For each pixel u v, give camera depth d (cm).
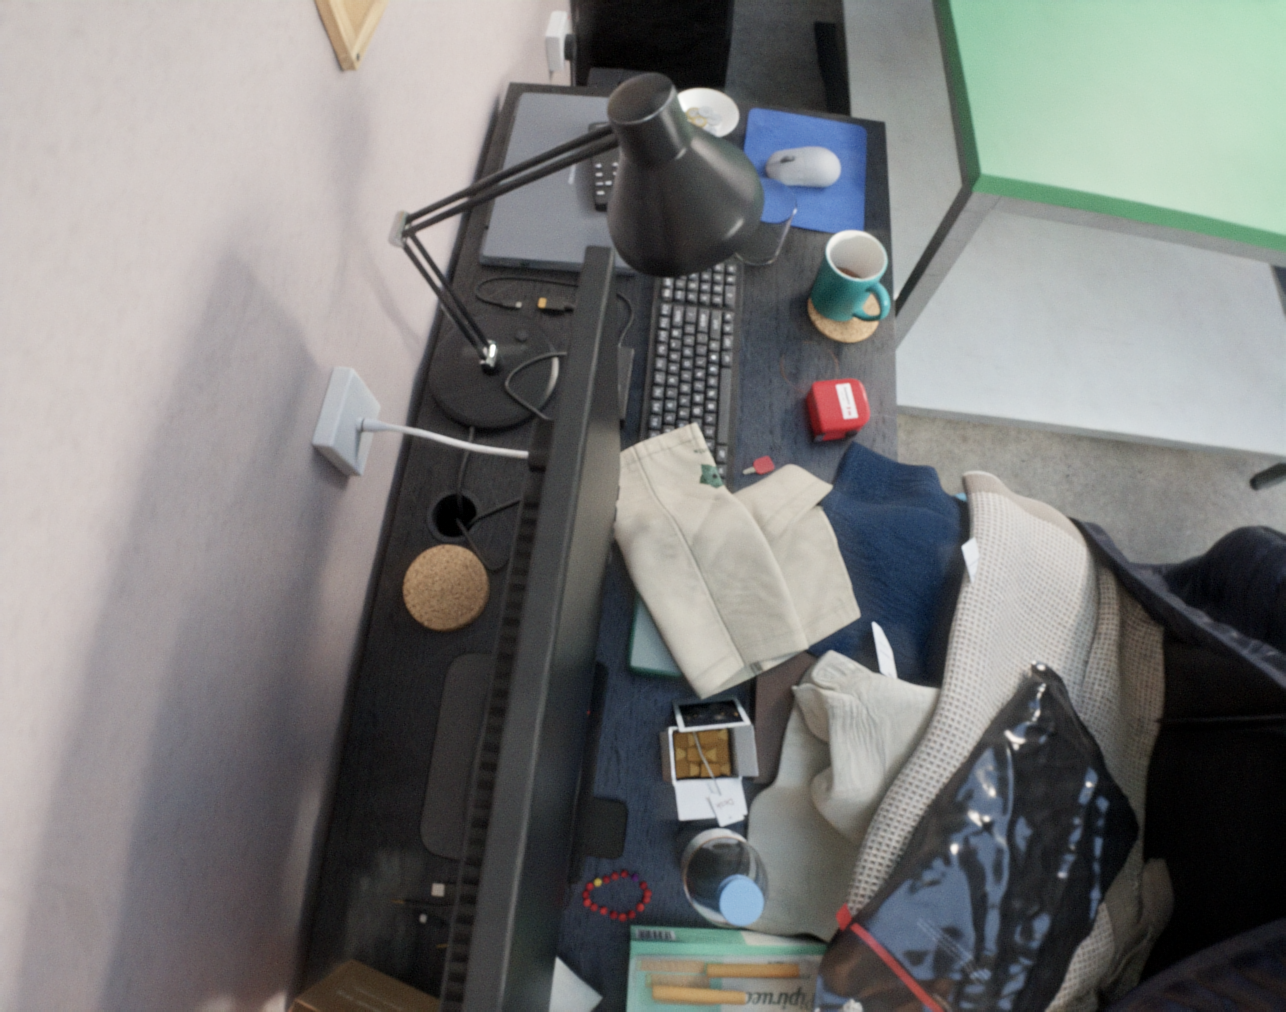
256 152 48.6
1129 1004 55.6
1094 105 87.9
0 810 31.6
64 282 33.3
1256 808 59.2
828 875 70.1
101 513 38.3
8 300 29.9
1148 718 73.7
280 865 64.6
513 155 98.1
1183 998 52.0
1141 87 89.8
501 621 40.5
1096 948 62.2
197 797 50.2
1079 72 90.1
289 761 65.4
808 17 216.6
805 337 91.3
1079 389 147.0
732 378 87.9
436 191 87.6
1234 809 61.6
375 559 83.4
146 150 37.5
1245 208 83.1
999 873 56.8
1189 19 96.2
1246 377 149.4
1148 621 76.2
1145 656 74.3
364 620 81.8
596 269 39.7
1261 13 98.5
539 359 87.1
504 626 39.8
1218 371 149.6
